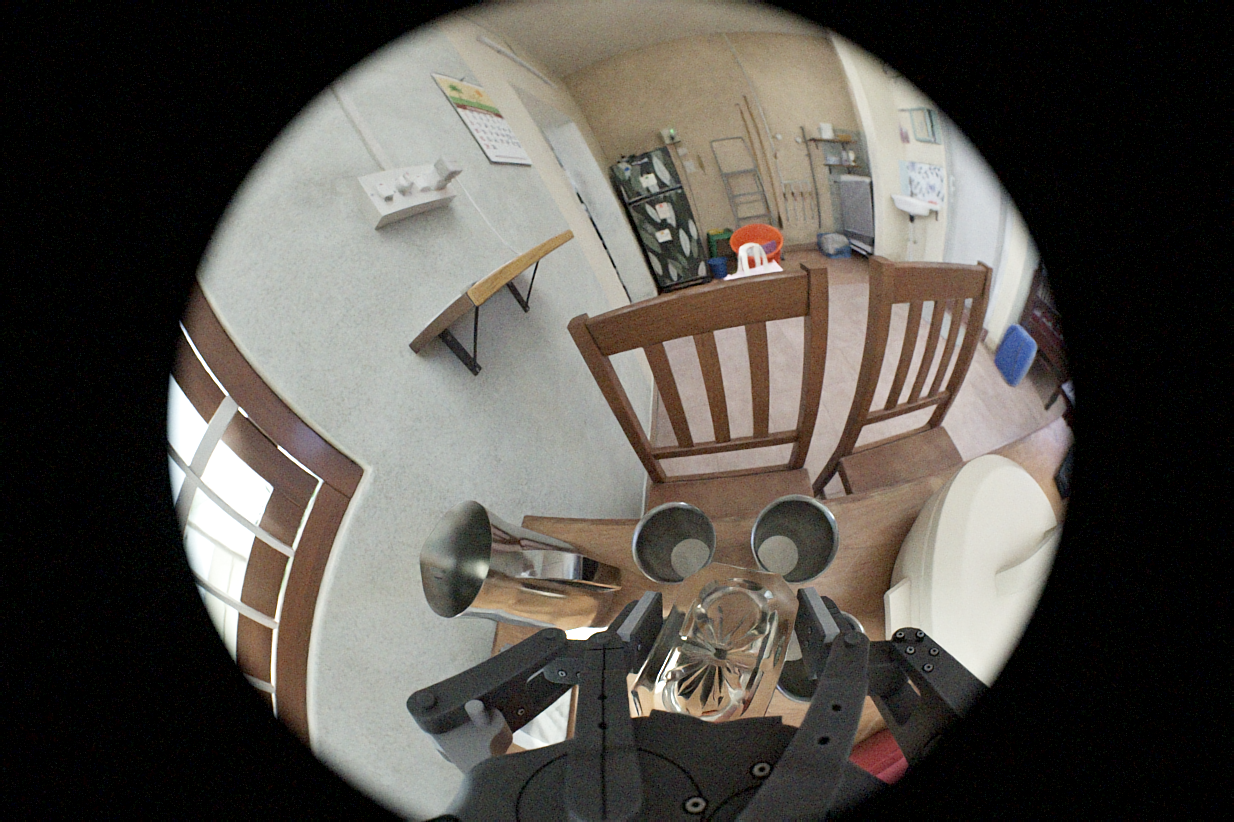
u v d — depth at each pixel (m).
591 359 0.421
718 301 0.312
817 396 0.373
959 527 0.065
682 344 1.793
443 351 0.324
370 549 0.179
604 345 0.406
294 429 0.128
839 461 0.488
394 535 0.214
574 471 0.621
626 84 0.963
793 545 0.216
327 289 0.141
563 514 0.549
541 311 0.579
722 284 0.293
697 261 2.058
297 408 0.125
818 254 1.992
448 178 0.227
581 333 0.388
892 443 0.422
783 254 2.249
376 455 0.214
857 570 0.163
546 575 0.137
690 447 0.558
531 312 0.541
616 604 0.254
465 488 0.335
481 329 0.400
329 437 0.162
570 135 1.118
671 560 0.265
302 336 0.121
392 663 0.135
